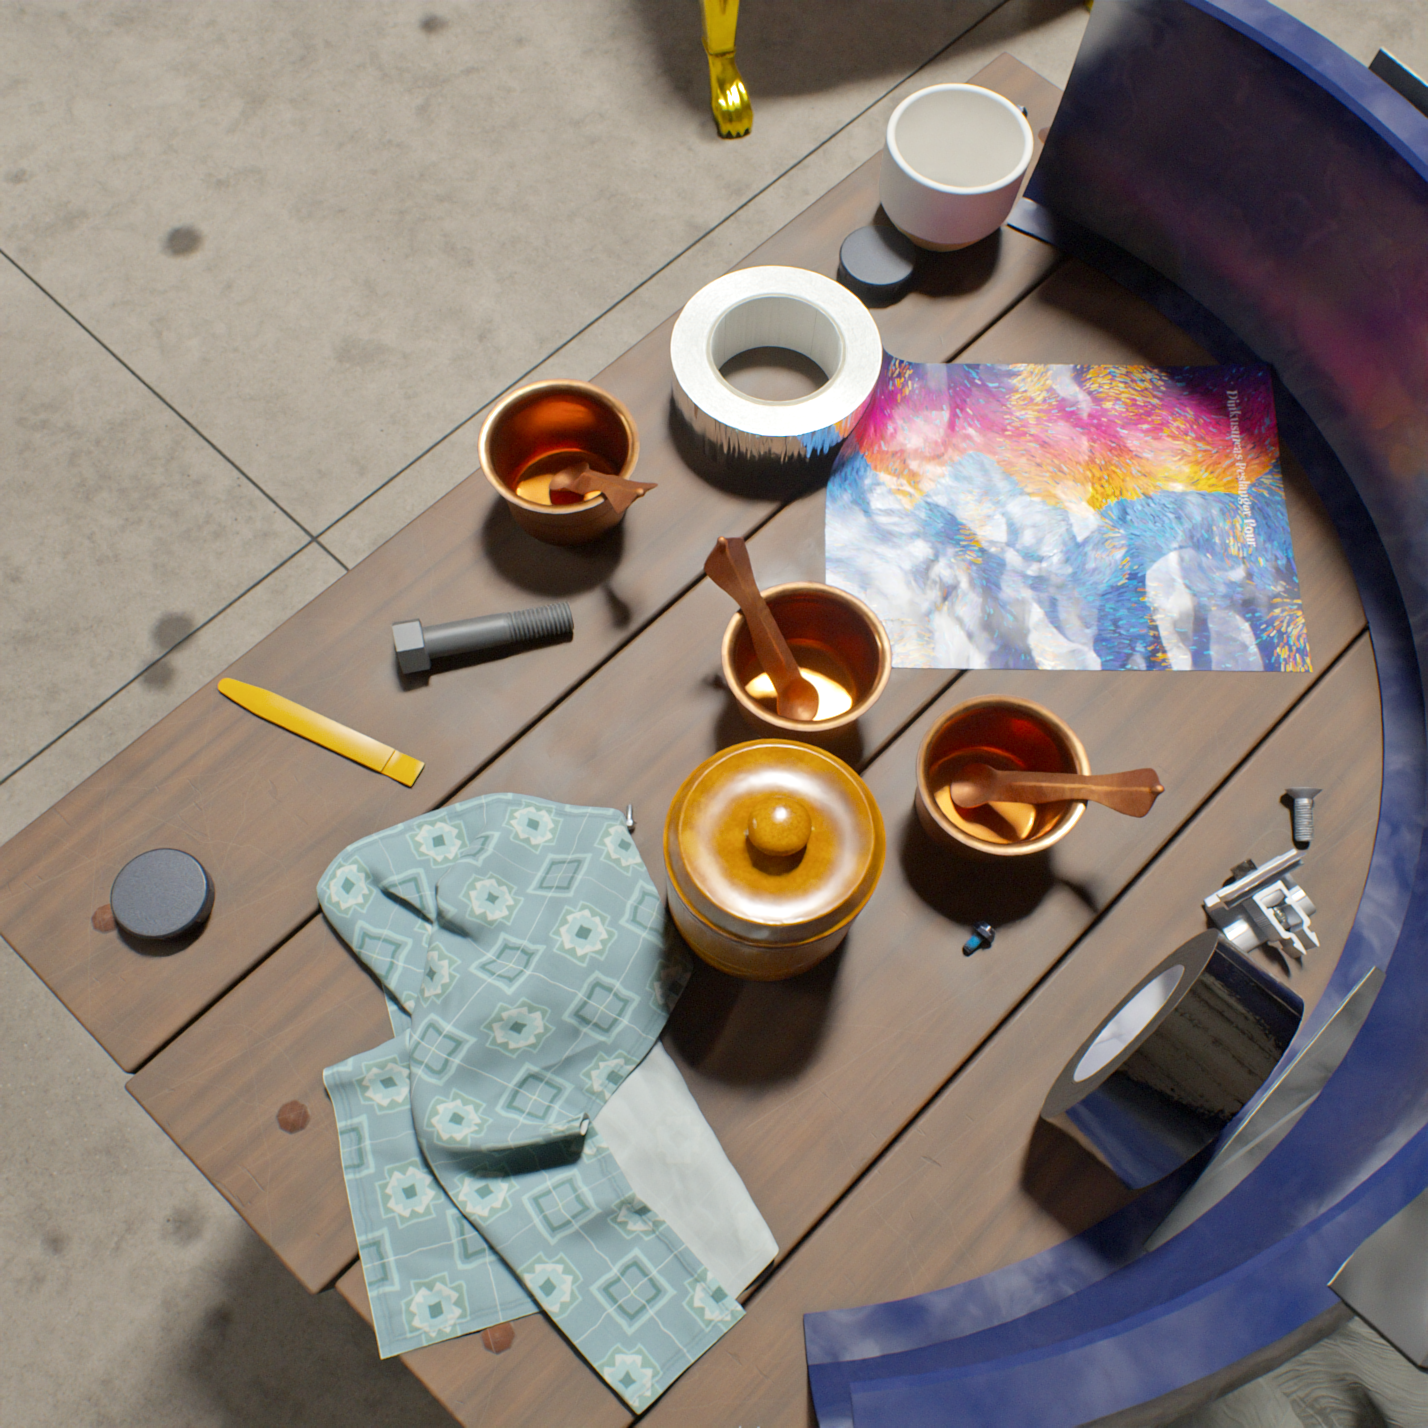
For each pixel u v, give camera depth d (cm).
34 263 178.3
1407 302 72.8
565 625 73.8
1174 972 63.8
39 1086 141.5
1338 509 78.9
